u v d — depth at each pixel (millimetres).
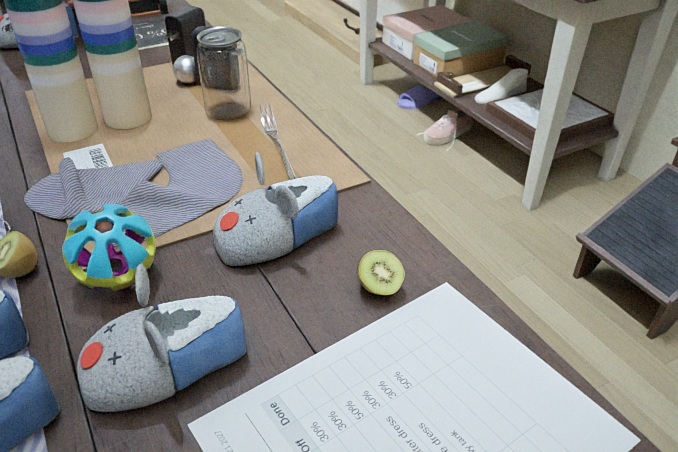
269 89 939
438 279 614
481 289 603
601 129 2068
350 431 478
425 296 595
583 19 1634
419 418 487
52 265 628
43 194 718
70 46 756
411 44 2478
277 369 525
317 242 659
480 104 2207
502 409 494
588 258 1742
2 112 886
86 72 995
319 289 602
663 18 1798
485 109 2177
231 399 501
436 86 2318
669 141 2040
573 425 483
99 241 545
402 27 2493
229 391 507
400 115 2558
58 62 750
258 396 503
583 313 1673
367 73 2749
